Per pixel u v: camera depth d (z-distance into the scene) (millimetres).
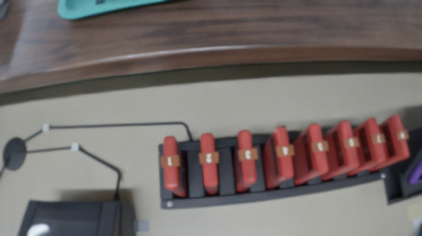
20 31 244
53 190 340
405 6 261
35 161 355
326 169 237
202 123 379
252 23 240
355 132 285
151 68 247
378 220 325
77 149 357
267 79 406
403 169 347
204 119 382
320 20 244
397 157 250
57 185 343
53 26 244
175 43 231
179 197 328
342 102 393
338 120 382
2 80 223
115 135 372
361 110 388
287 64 416
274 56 246
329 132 283
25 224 242
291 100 393
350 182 303
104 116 383
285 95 396
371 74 413
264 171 316
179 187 243
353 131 290
